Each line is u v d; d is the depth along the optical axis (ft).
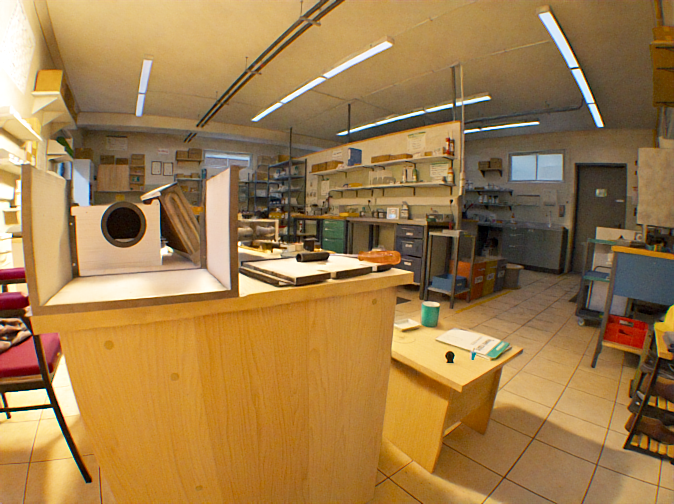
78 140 15.248
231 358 1.593
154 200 2.143
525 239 17.402
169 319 1.308
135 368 1.293
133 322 1.211
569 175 16.130
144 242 2.146
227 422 1.620
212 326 1.509
